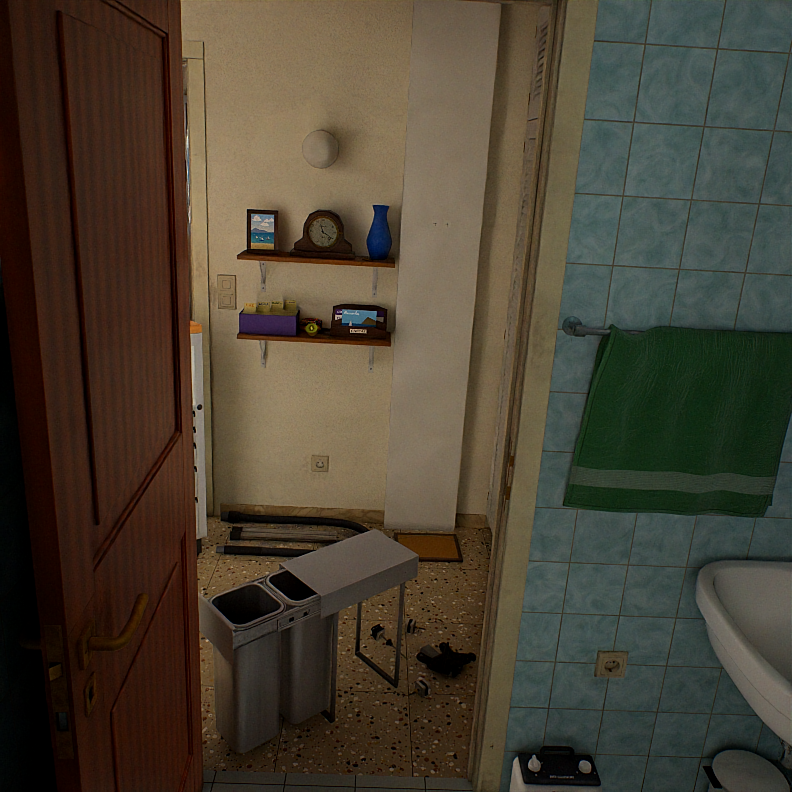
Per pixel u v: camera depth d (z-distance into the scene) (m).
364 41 2.942
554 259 1.615
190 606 1.773
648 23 1.484
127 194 1.174
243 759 2.151
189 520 1.723
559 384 1.715
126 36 1.157
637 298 1.656
